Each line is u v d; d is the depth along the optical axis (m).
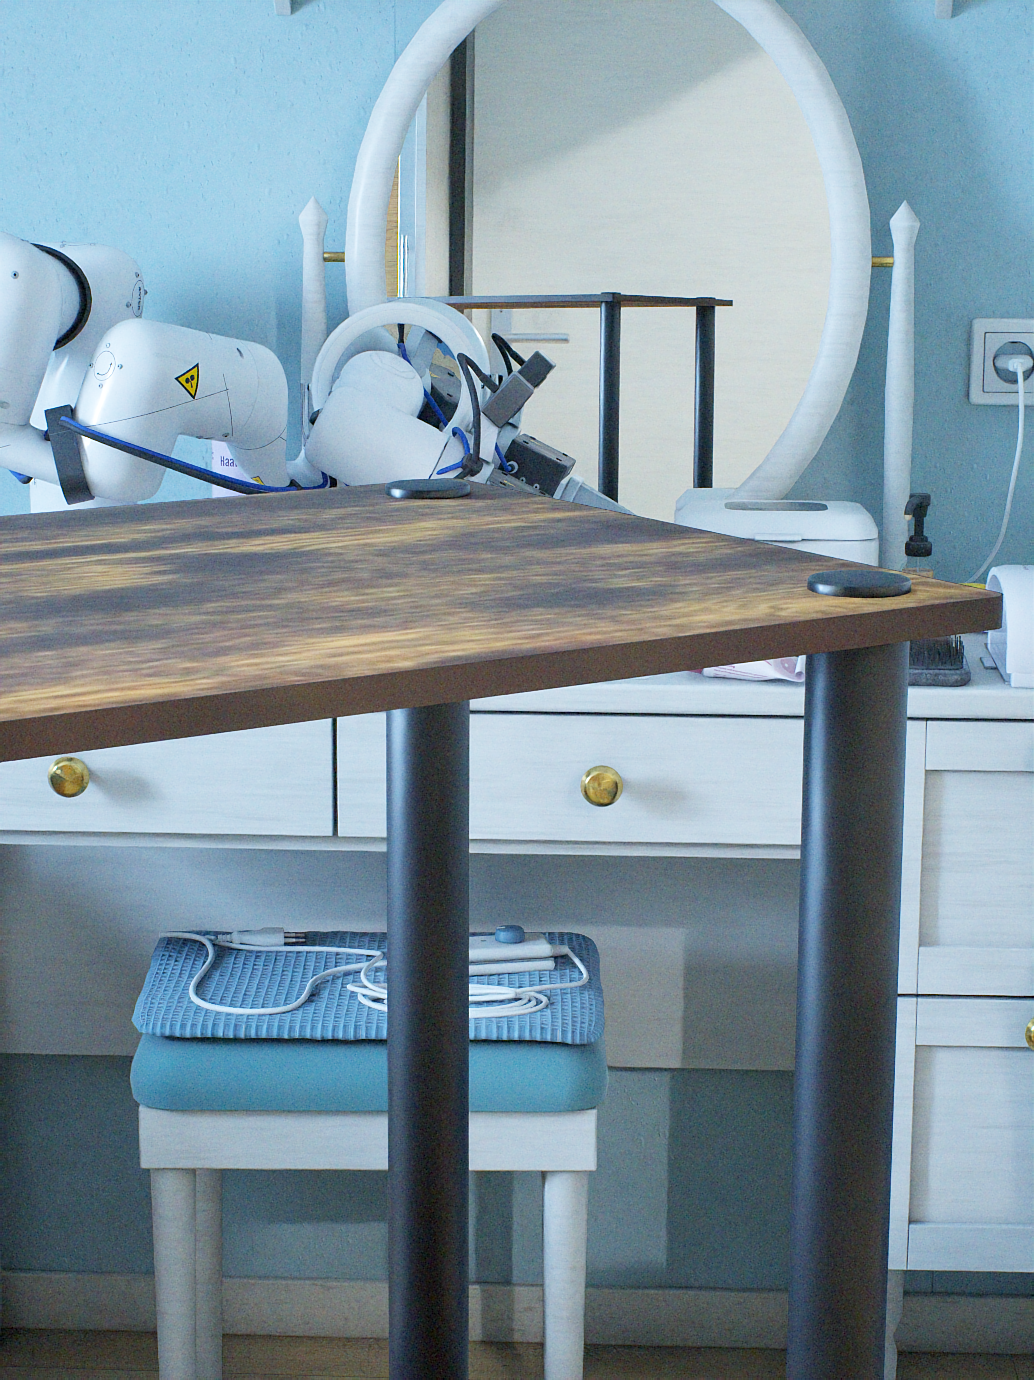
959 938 2.424
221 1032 2.443
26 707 0.695
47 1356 2.923
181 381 2.320
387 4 2.711
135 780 2.423
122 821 2.431
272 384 2.396
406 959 1.071
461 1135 1.089
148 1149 2.468
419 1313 1.097
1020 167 2.713
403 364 2.526
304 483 2.509
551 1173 2.485
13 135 2.752
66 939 2.875
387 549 0.926
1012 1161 2.461
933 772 2.397
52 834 2.457
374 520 0.986
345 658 0.755
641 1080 2.911
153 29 2.726
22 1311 2.981
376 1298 2.959
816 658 0.857
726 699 2.380
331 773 2.414
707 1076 2.907
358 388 2.465
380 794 2.415
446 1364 1.103
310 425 2.707
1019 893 2.414
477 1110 2.453
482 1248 2.955
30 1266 2.984
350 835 2.424
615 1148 2.927
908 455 2.689
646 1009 2.860
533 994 2.522
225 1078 2.447
